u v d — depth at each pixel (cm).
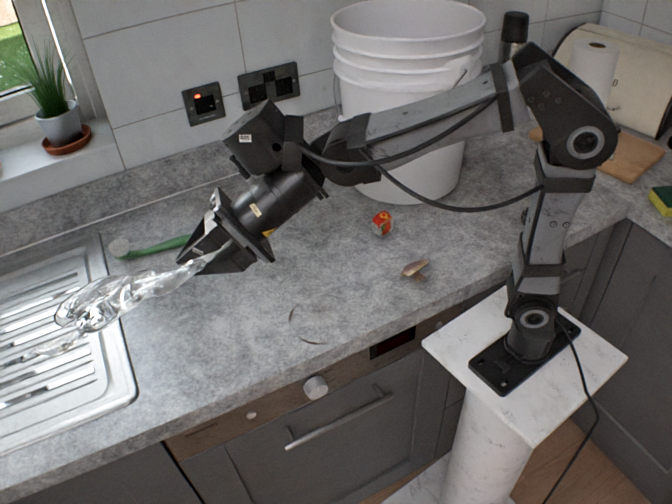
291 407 87.5
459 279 89.7
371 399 101.9
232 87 109.8
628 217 105.6
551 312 62.7
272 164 57.3
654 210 101.3
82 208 107.2
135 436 69.4
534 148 123.0
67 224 107.4
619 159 114.1
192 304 89.0
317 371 84.8
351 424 104.2
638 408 123.6
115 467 74.1
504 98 45.9
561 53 138.3
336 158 55.0
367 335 82.3
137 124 104.0
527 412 66.1
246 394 76.0
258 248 60.2
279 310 86.8
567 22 147.1
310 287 90.6
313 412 92.5
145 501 83.5
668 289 104.2
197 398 73.9
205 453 83.8
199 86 105.6
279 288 90.9
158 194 114.7
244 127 54.7
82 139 101.9
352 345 81.9
